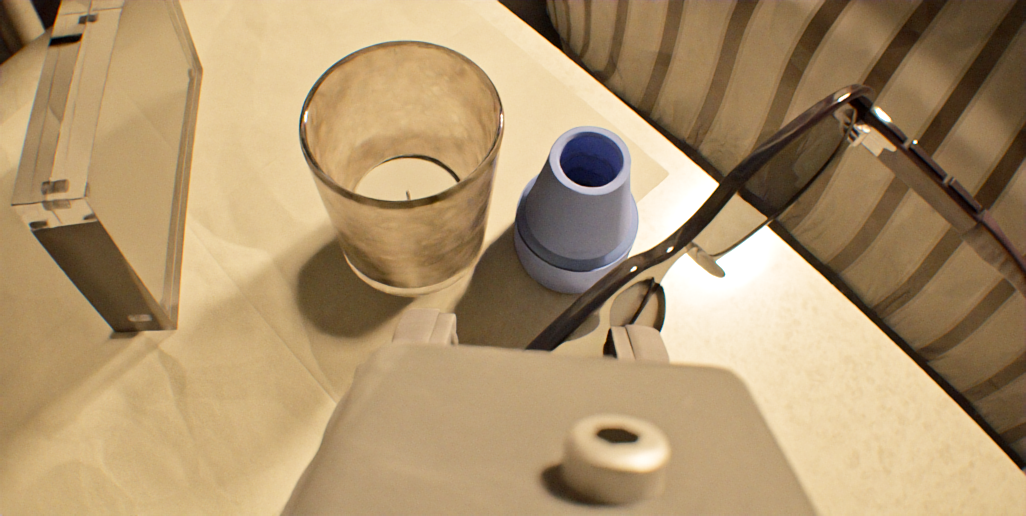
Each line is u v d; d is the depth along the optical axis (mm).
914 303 397
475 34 356
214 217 311
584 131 271
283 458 272
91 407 275
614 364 68
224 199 315
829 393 291
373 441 52
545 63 351
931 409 289
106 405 275
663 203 323
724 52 398
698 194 325
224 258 304
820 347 299
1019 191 318
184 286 298
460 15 360
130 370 282
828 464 279
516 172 325
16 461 263
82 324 288
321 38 352
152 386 280
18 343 283
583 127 272
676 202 323
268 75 342
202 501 263
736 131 429
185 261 302
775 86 385
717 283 309
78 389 277
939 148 334
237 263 303
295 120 332
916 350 415
